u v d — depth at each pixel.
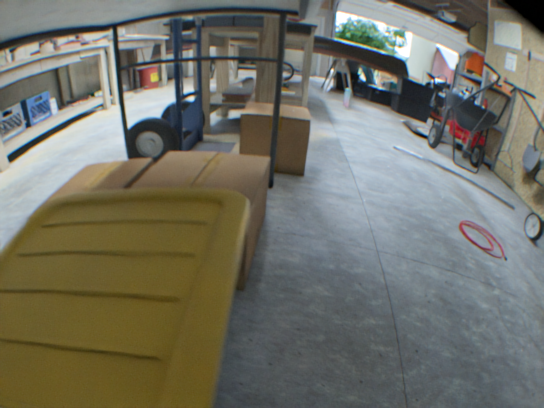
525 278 0.906
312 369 0.628
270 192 1.049
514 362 0.656
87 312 0.311
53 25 0.309
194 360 0.271
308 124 0.956
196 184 0.666
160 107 2.135
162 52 2.821
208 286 0.322
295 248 0.850
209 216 0.414
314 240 0.878
